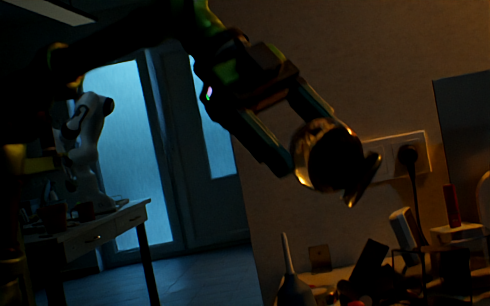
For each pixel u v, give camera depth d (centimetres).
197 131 700.0
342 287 112.1
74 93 140.9
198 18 75.1
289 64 75.7
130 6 677.4
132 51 81.6
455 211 116.7
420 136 136.6
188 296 503.1
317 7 137.5
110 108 414.1
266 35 138.2
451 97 125.6
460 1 136.2
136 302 516.3
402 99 137.5
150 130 694.0
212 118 83.0
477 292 101.9
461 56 136.7
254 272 545.3
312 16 137.6
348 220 139.1
